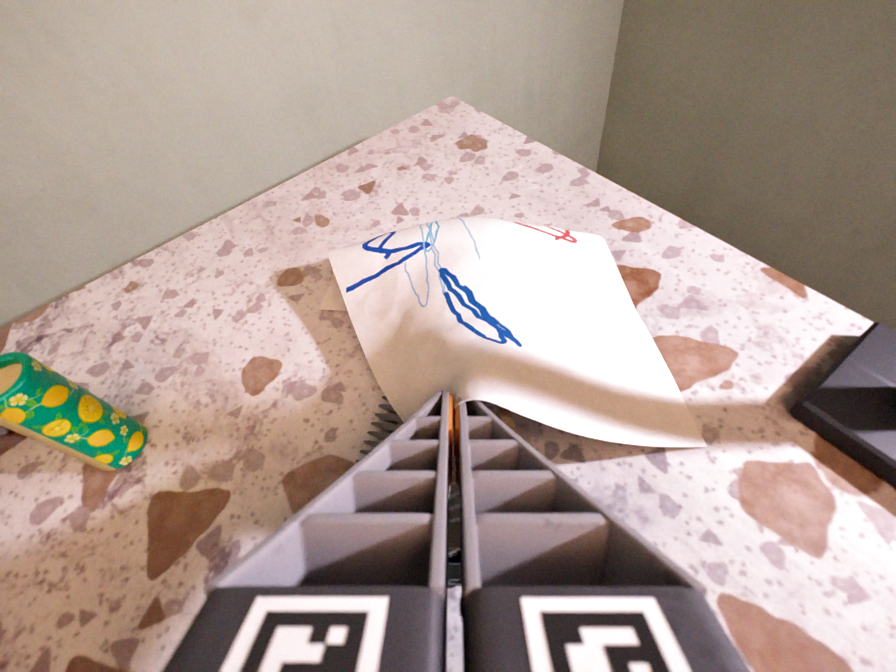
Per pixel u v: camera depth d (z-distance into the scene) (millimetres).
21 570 189
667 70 589
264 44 360
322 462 201
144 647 167
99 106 320
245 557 69
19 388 162
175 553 185
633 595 61
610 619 58
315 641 55
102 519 198
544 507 96
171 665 53
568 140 686
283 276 274
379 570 81
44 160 319
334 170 334
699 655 53
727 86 543
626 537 75
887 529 160
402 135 351
